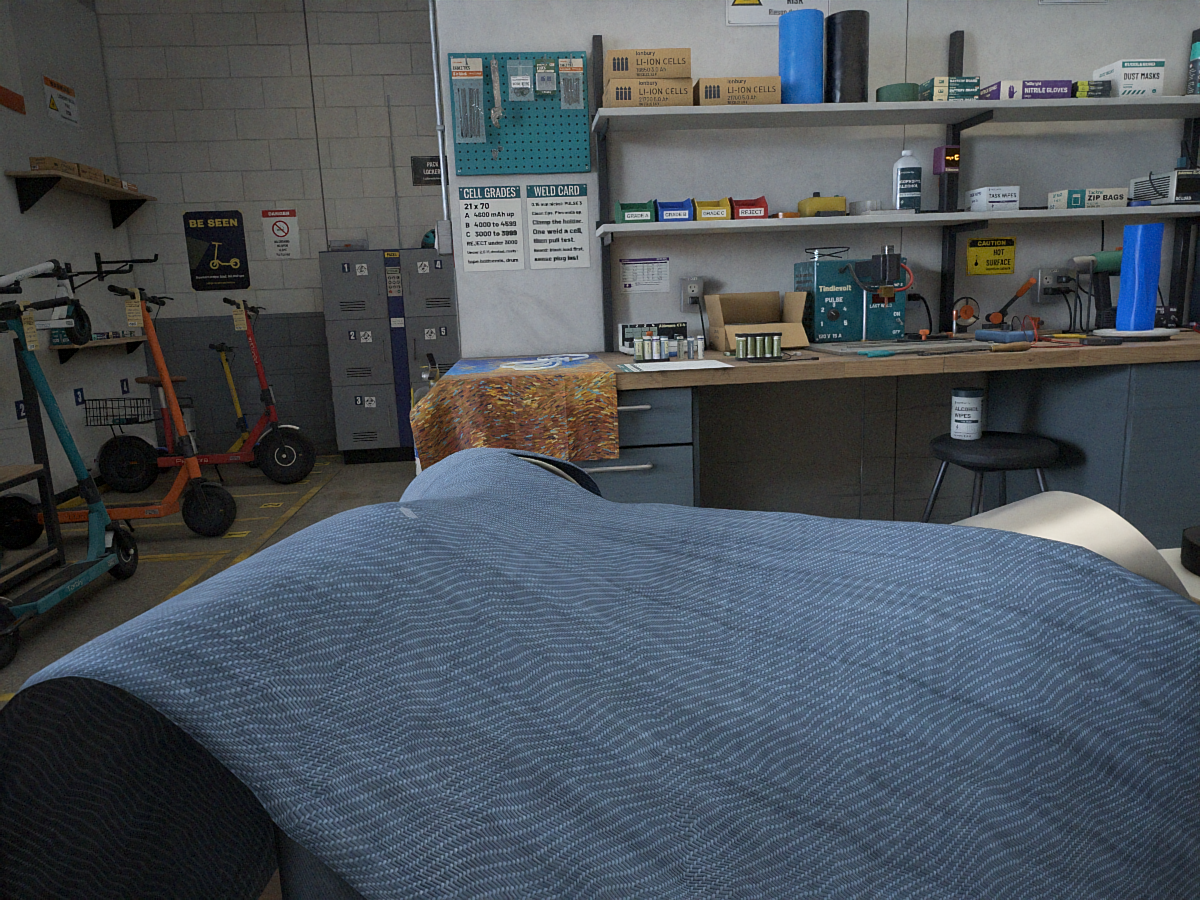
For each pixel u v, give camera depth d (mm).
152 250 5525
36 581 3330
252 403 5770
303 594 156
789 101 2438
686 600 194
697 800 155
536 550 196
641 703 167
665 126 2509
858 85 2437
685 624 187
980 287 2810
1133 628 180
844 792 159
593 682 167
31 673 2472
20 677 2448
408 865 132
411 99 5513
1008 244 2790
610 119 2376
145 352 5638
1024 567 189
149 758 187
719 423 2807
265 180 5515
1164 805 173
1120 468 2221
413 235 5673
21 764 154
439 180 5622
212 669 138
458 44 2509
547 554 196
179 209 5496
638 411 2040
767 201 2686
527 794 146
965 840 158
